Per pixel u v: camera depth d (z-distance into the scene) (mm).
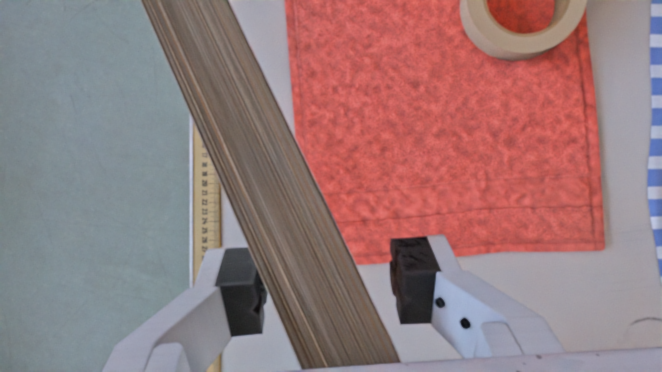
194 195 438
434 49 425
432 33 425
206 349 98
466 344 97
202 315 94
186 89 109
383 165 427
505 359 68
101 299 1215
